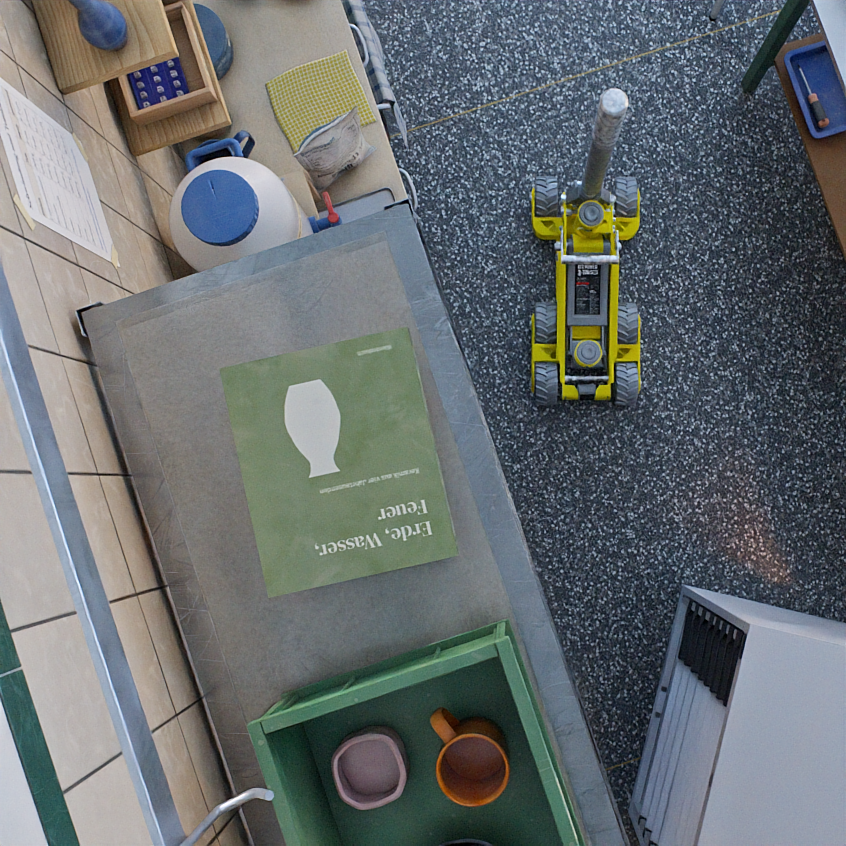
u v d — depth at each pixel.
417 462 1.157
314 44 2.172
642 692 2.968
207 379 1.236
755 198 3.029
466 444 1.233
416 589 1.226
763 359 3.009
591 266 2.852
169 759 1.091
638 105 3.040
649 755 2.920
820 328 3.013
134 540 1.205
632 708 2.966
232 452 1.233
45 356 1.124
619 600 2.979
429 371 1.237
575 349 2.833
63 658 0.936
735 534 2.987
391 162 2.162
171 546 1.228
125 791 0.967
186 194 1.658
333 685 1.207
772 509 2.990
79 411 1.170
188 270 1.908
